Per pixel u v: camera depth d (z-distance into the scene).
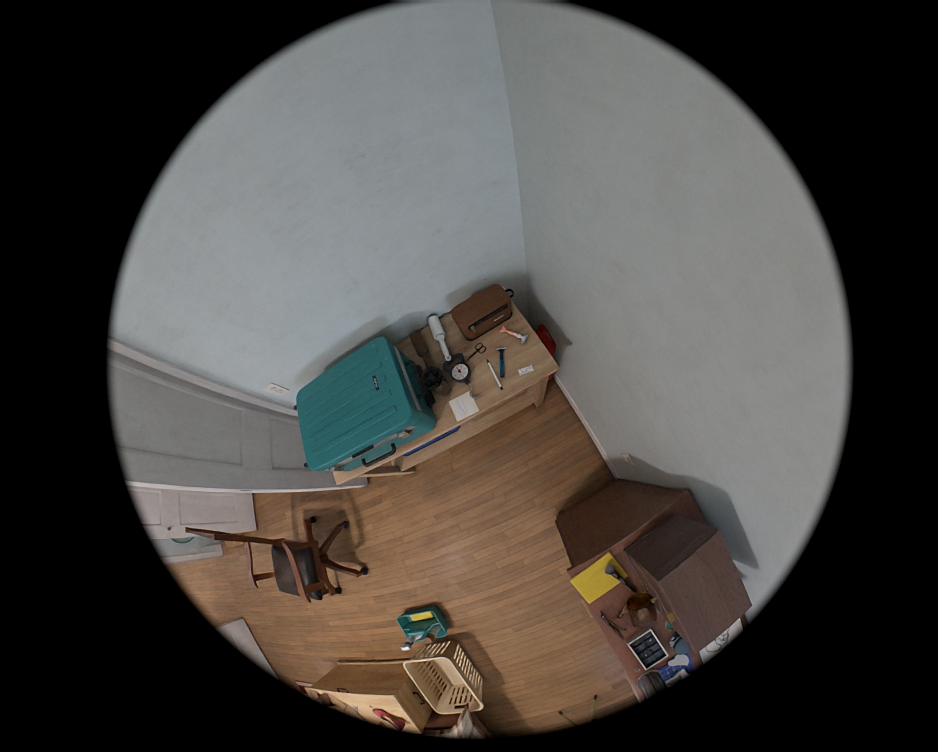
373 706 0.601
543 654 0.962
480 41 0.281
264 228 0.445
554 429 1.553
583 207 0.512
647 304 0.497
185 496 1.075
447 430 0.934
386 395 0.777
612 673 0.777
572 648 0.943
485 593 1.226
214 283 0.452
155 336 0.396
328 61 0.218
